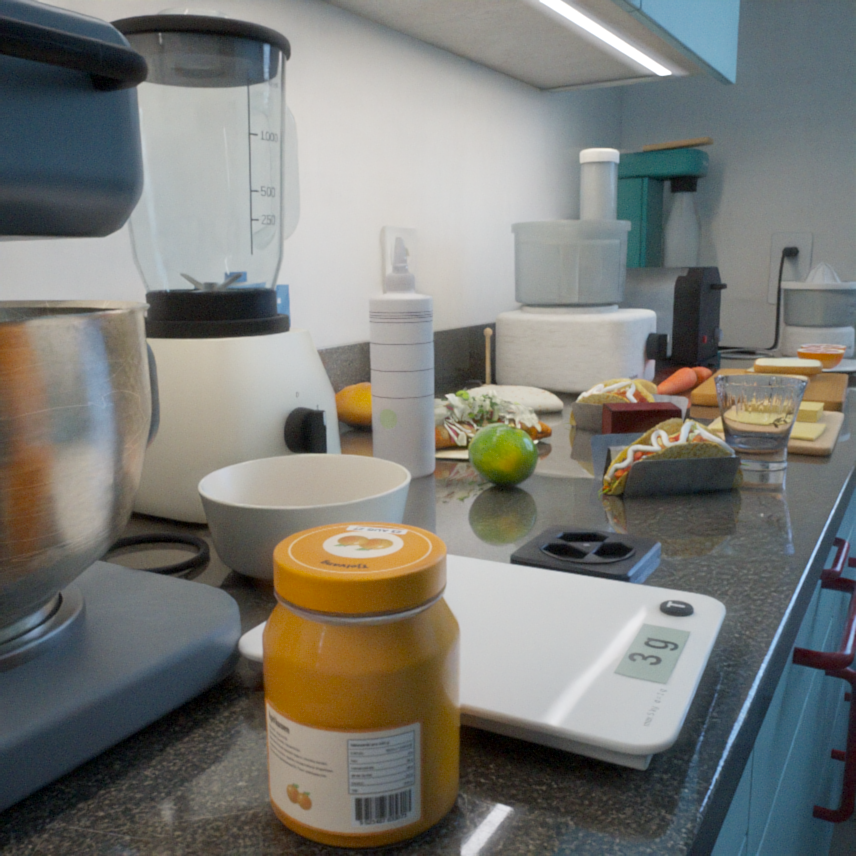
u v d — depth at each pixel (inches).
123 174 14.00
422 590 11.70
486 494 30.29
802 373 51.13
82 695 13.75
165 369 26.69
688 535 25.52
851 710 39.58
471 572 20.38
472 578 19.99
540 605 18.38
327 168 43.14
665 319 59.86
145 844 12.27
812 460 34.59
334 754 11.54
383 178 47.44
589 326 49.49
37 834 12.52
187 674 15.47
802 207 73.37
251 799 13.27
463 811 12.90
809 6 70.41
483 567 20.69
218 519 21.41
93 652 15.23
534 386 52.04
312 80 41.53
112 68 12.25
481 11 43.72
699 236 78.21
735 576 22.20
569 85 62.77
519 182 62.31
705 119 76.14
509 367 52.72
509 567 20.67
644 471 29.13
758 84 73.42
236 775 13.89
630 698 14.45
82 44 11.75
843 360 62.02
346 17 43.35
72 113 13.09
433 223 52.47
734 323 77.99
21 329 12.54
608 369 49.56
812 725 36.75
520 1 42.12
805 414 40.45
